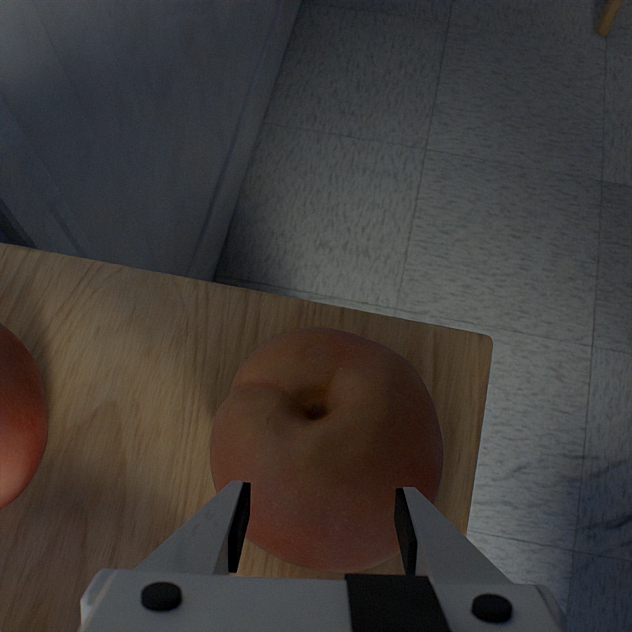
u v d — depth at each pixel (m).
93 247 0.673
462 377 0.294
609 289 1.127
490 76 1.312
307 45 1.357
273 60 1.266
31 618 0.260
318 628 0.100
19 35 0.501
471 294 1.132
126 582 0.109
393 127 1.270
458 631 0.100
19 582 0.265
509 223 1.182
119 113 0.714
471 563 0.146
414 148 1.250
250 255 1.174
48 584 0.265
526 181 1.215
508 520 0.988
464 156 1.239
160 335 0.306
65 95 0.586
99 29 0.635
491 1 1.393
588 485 1.003
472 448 0.282
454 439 0.283
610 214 1.183
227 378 0.297
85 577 0.266
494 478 1.013
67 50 0.588
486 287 1.136
